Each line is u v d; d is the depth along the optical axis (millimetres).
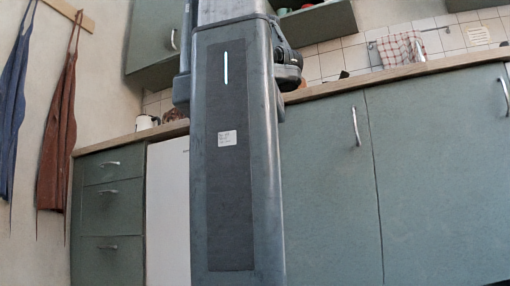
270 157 794
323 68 2013
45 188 1625
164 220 1514
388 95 1207
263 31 886
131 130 2459
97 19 2232
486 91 1036
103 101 2225
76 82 2009
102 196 1731
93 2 2200
